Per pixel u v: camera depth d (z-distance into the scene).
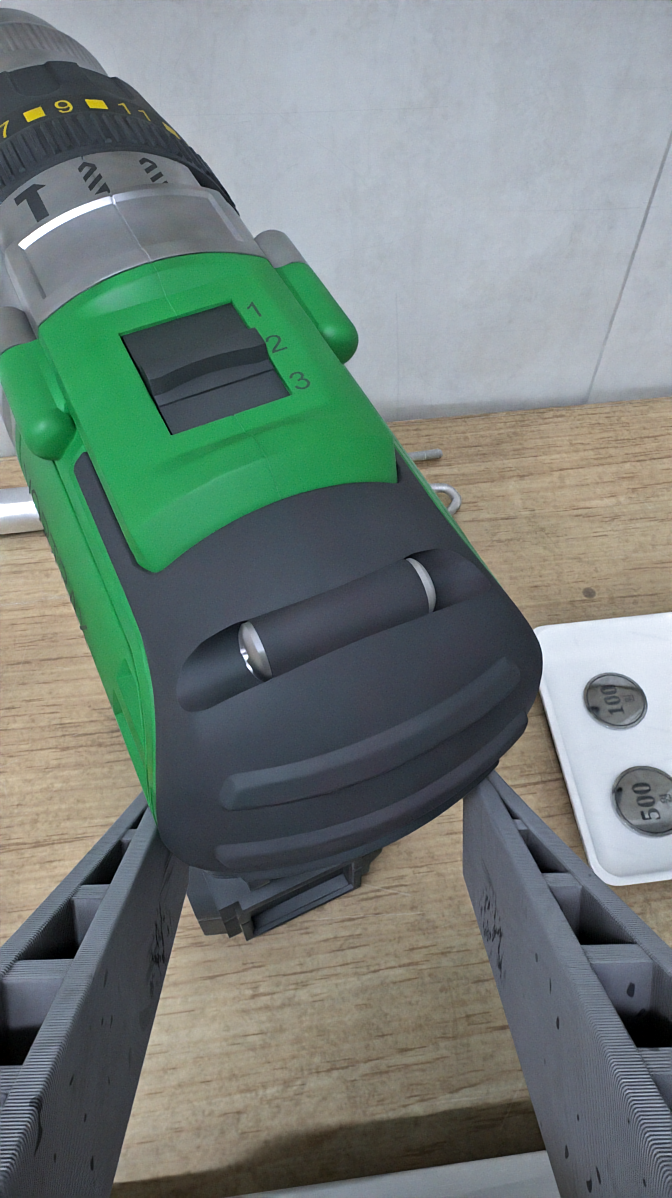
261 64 0.299
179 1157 0.265
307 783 0.102
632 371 0.437
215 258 0.133
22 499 0.377
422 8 0.291
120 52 0.290
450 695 0.107
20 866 0.312
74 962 0.087
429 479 0.409
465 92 0.315
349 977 0.292
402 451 0.129
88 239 0.136
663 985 0.084
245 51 0.295
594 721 0.339
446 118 0.322
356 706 0.103
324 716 0.102
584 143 0.336
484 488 0.406
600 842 0.313
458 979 0.292
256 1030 0.284
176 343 0.125
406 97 0.314
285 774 0.102
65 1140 0.074
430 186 0.343
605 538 0.391
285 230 0.351
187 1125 0.269
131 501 0.111
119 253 0.133
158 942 0.117
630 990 0.086
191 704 0.103
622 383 0.443
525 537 0.391
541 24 0.299
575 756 0.331
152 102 0.305
